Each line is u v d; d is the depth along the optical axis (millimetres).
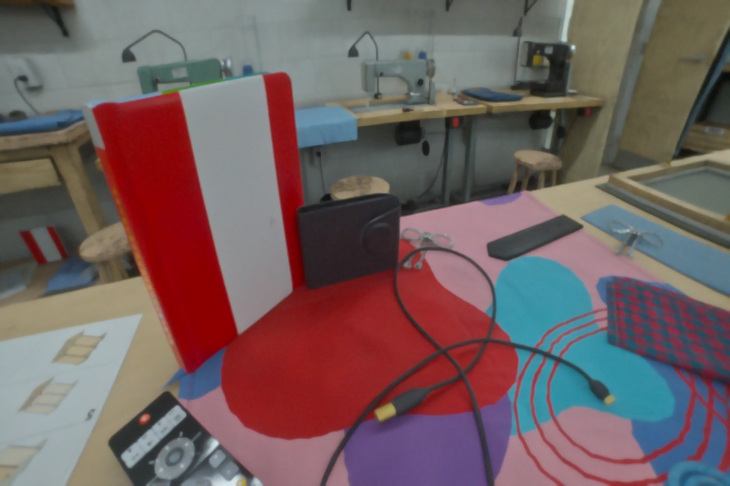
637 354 272
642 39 2810
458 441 224
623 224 438
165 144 212
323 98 2133
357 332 315
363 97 2217
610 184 560
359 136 2326
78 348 300
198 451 205
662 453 205
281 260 336
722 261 372
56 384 266
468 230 462
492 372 269
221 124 244
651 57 2720
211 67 1531
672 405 231
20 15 1458
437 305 341
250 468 212
